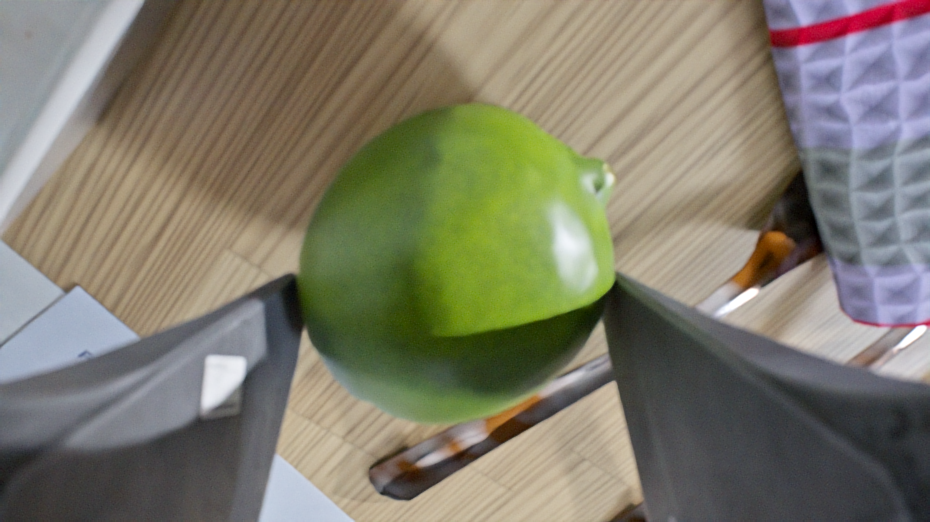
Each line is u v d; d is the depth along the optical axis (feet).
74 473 0.203
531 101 0.500
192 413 0.287
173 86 0.498
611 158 0.521
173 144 0.520
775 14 0.439
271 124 0.511
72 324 0.599
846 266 0.503
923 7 0.411
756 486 0.254
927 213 0.459
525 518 0.719
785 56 0.451
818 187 0.487
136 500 0.242
